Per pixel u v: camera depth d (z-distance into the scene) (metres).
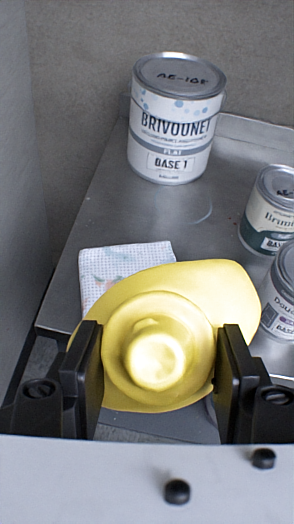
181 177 0.796
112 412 1.060
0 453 0.073
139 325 0.132
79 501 0.060
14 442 0.077
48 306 0.627
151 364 0.125
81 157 1.081
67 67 0.880
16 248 1.086
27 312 1.293
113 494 0.062
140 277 0.165
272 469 0.069
